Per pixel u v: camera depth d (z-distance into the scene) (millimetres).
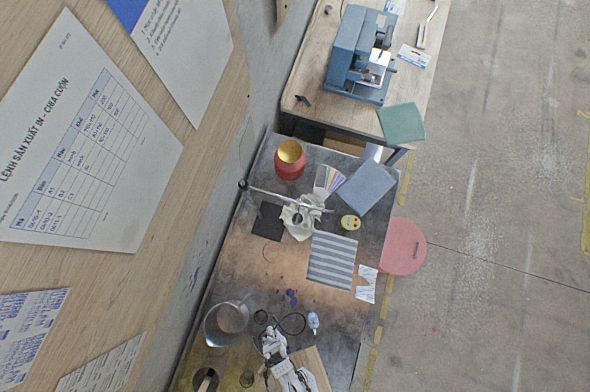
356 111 1306
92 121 309
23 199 261
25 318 303
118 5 296
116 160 364
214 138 665
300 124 1923
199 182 659
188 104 497
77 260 352
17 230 265
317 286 1066
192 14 426
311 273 1074
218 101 621
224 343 894
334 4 1457
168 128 459
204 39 481
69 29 255
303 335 1023
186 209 633
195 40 456
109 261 416
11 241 263
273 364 825
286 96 1296
